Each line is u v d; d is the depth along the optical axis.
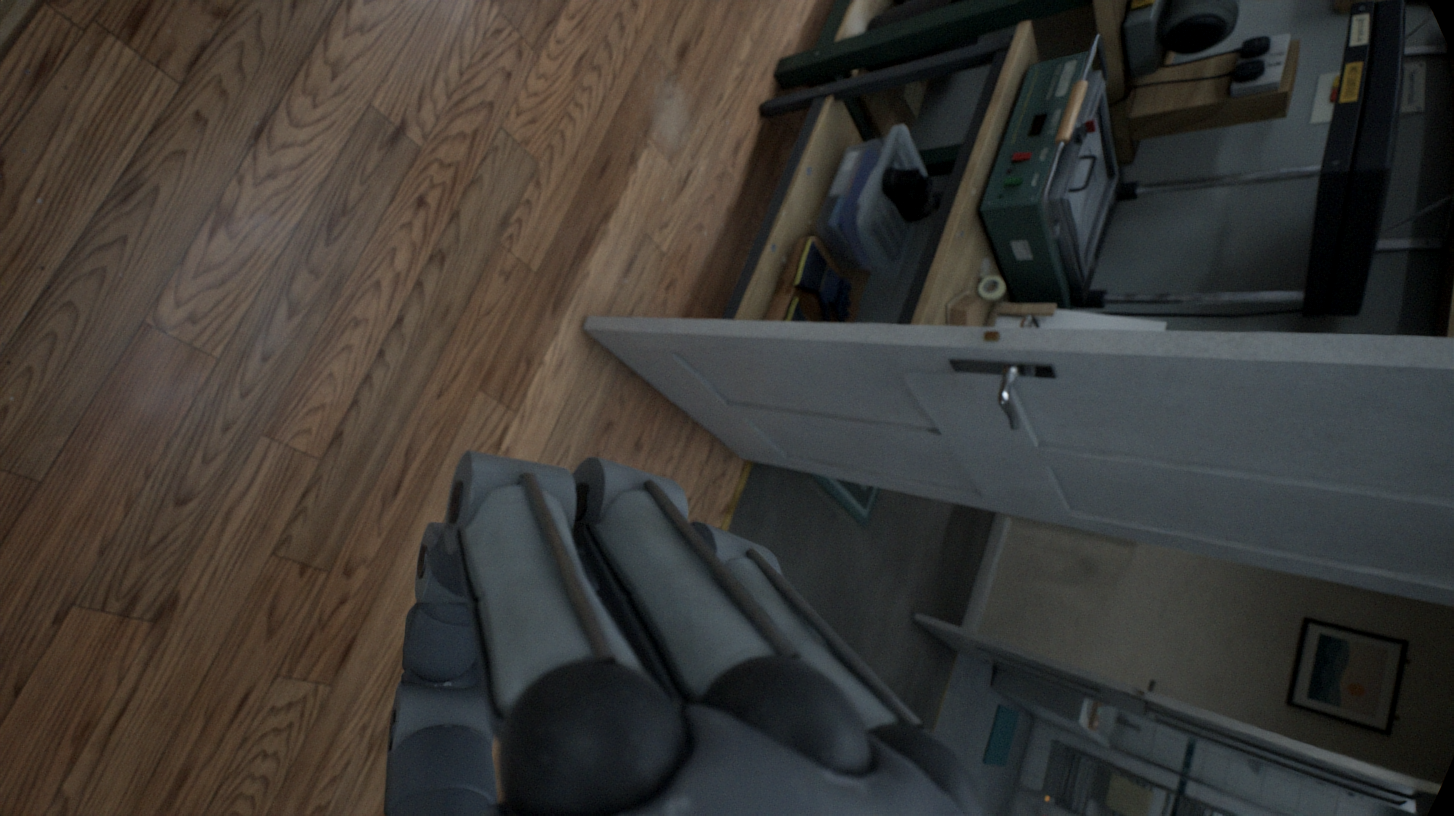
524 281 1.641
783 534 2.635
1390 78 1.138
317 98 1.264
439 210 1.463
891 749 0.078
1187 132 1.873
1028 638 4.056
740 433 2.072
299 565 1.362
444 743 0.117
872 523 3.176
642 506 0.107
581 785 0.056
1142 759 5.483
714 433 2.201
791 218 1.923
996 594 4.266
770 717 0.066
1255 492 1.119
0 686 1.068
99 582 1.136
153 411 1.155
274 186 1.235
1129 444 1.168
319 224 1.298
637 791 0.057
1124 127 1.821
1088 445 1.233
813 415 1.668
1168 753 5.435
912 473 1.788
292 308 1.286
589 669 0.064
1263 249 1.635
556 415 1.768
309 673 1.408
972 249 1.565
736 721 0.066
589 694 0.060
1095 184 1.664
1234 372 0.862
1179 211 1.795
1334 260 1.295
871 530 3.180
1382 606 3.212
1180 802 5.212
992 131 1.546
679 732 0.063
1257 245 1.647
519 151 1.580
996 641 3.393
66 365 1.067
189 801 1.282
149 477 1.164
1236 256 1.665
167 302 1.147
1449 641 3.006
